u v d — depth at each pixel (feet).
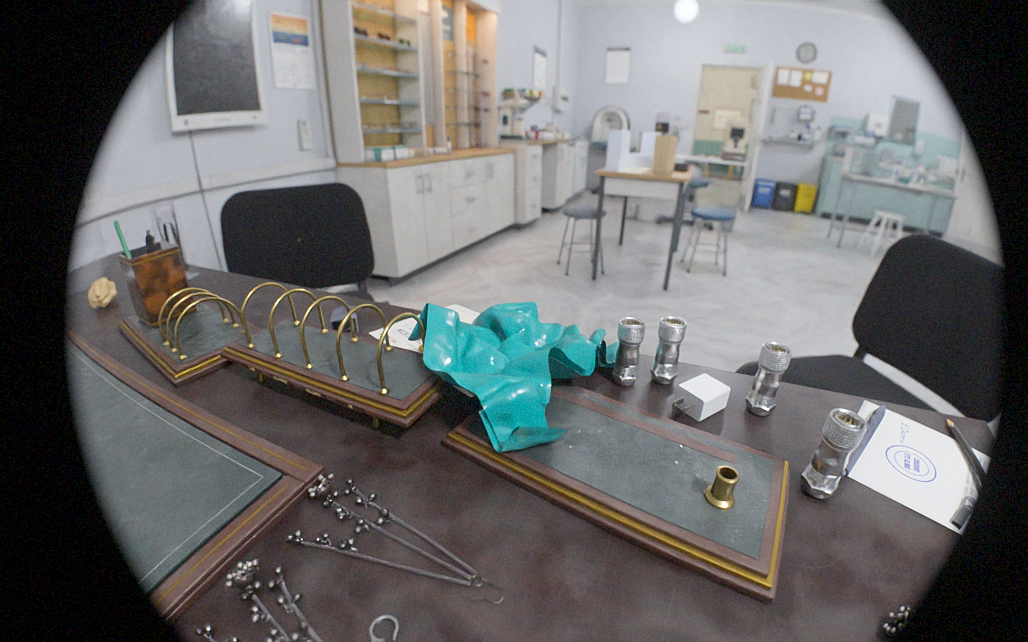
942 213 16.565
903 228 17.727
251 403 1.302
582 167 20.906
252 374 1.457
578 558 0.863
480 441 1.107
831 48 17.176
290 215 4.327
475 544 0.888
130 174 4.792
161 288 1.632
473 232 11.559
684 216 14.775
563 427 1.162
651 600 0.776
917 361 3.085
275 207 4.235
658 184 8.436
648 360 1.624
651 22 19.666
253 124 6.461
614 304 8.478
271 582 0.751
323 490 0.955
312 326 1.554
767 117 19.560
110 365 1.374
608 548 0.885
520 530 0.924
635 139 22.368
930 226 17.023
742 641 0.692
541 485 1.009
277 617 0.704
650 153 10.112
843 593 0.757
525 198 13.683
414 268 9.312
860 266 11.739
